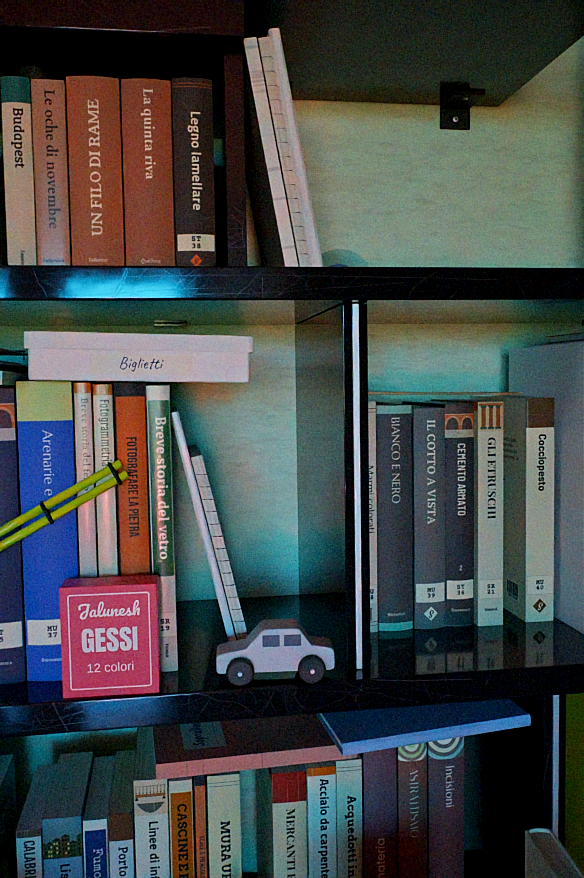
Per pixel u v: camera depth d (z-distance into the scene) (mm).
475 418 919
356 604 791
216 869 853
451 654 835
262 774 945
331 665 769
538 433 927
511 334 1103
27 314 839
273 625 774
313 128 1045
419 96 1031
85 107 758
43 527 768
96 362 725
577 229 1107
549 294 771
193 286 721
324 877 866
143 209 773
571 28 837
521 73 959
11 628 771
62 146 759
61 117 757
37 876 821
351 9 786
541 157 1093
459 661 814
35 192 759
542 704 834
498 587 928
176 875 846
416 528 914
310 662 757
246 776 1089
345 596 794
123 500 780
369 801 872
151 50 751
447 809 883
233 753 852
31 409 760
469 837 1052
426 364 1088
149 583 738
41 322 948
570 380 905
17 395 760
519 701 889
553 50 893
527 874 790
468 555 927
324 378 869
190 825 845
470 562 929
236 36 725
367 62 918
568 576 921
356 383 776
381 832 874
